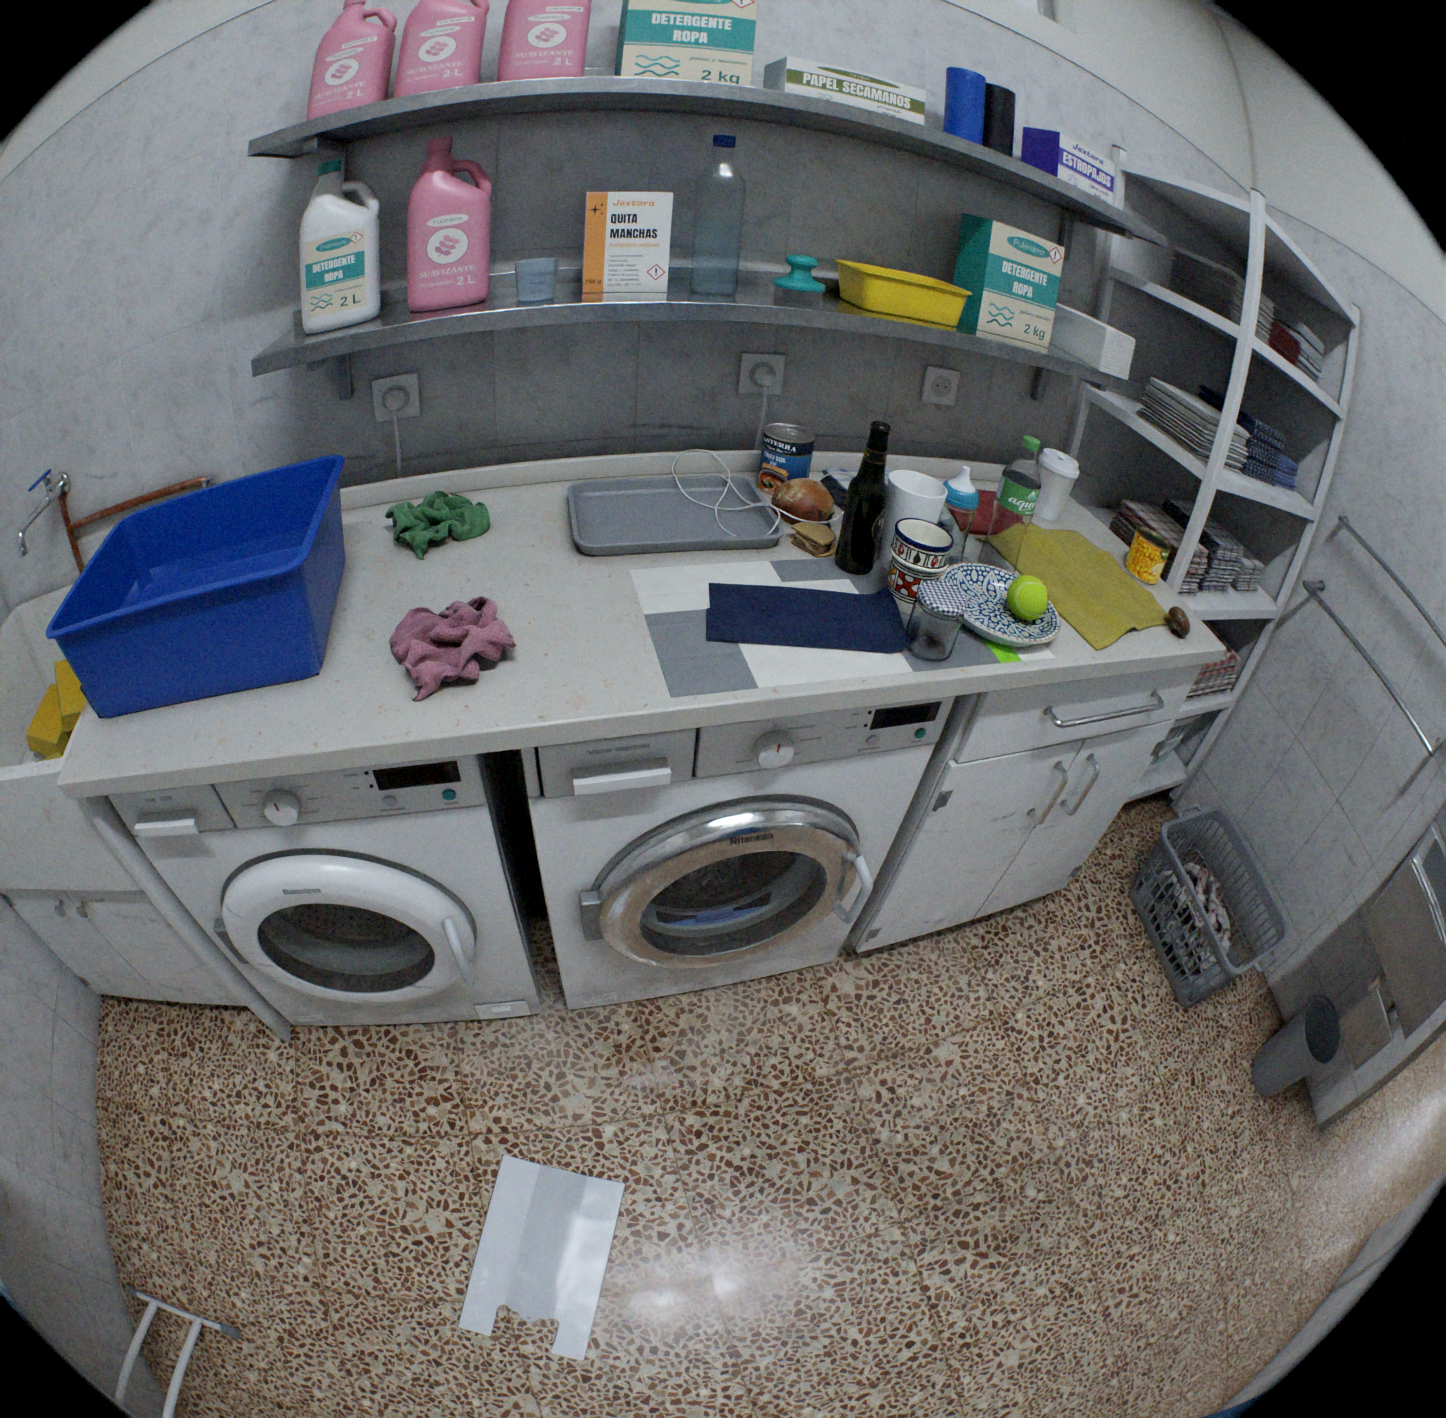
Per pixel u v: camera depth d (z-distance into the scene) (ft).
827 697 2.689
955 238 3.311
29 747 3.077
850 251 3.344
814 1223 3.515
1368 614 3.259
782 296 3.101
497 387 3.568
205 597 2.095
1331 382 2.921
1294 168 1.652
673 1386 2.528
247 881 2.809
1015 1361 2.369
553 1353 2.667
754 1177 3.784
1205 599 4.174
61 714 3.209
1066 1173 3.576
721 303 2.803
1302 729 4.295
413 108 1.727
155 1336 1.519
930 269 3.472
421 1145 3.729
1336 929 3.642
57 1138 2.254
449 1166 3.649
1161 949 4.879
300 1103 3.756
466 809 2.938
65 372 2.305
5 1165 1.335
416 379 3.360
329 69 1.478
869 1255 3.300
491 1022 4.508
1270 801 4.762
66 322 2.058
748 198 3.021
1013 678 2.889
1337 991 3.440
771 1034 4.595
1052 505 4.025
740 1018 4.682
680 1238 3.432
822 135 2.737
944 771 3.473
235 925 2.933
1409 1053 2.012
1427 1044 1.755
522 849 5.636
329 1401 1.843
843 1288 3.117
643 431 3.989
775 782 3.280
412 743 2.370
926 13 1.930
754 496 3.712
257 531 2.942
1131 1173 3.440
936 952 5.102
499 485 3.778
